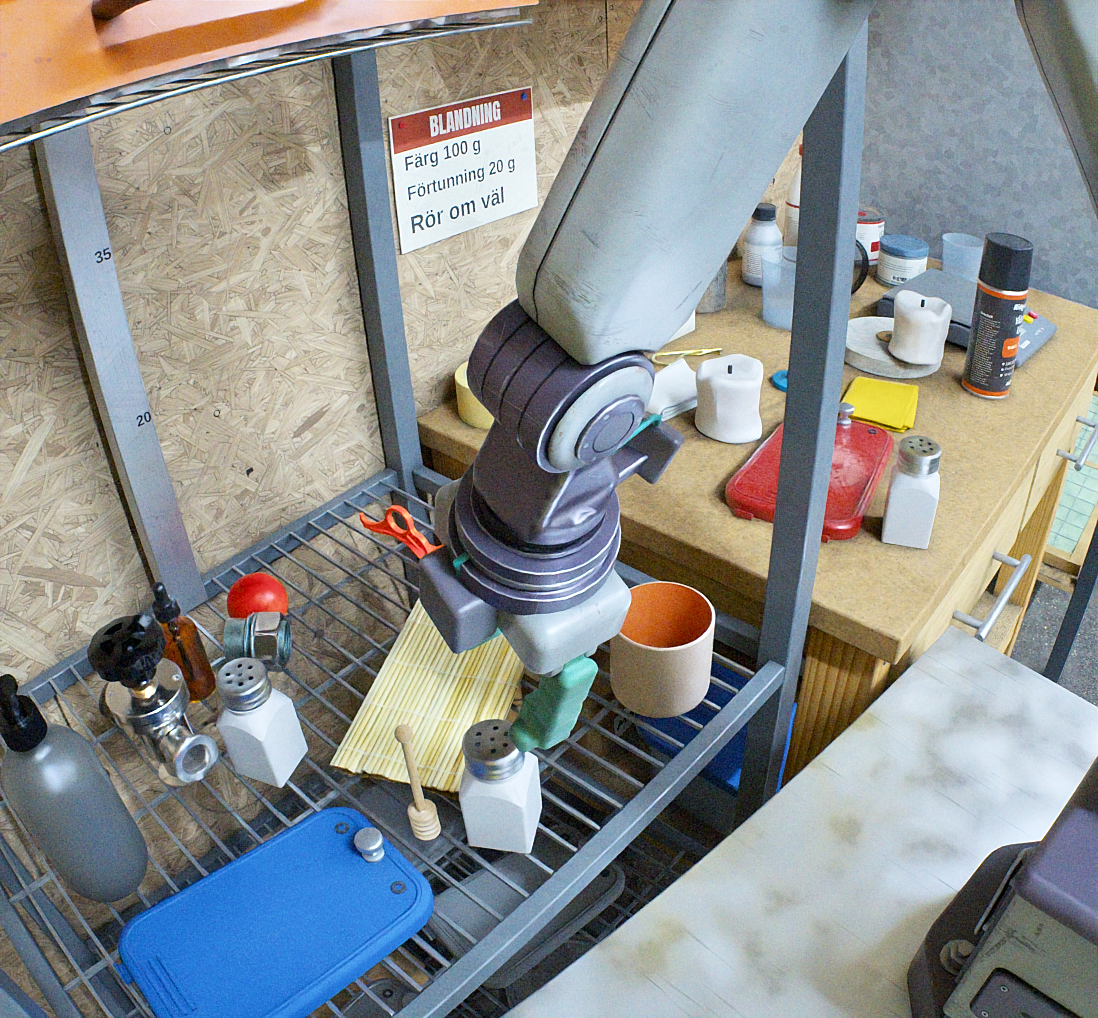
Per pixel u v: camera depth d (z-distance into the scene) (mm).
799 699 850
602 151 234
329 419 960
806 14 205
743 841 619
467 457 1009
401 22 444
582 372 274
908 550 816
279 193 806
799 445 647
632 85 222
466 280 1038
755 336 1205
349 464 1005
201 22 355
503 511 336
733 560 816
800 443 646
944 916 504
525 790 588
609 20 1040
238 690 622
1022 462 934
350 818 626
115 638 595
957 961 468
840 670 798
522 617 361
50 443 715
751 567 807
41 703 764
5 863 759
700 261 265
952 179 1494
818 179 537
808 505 667
